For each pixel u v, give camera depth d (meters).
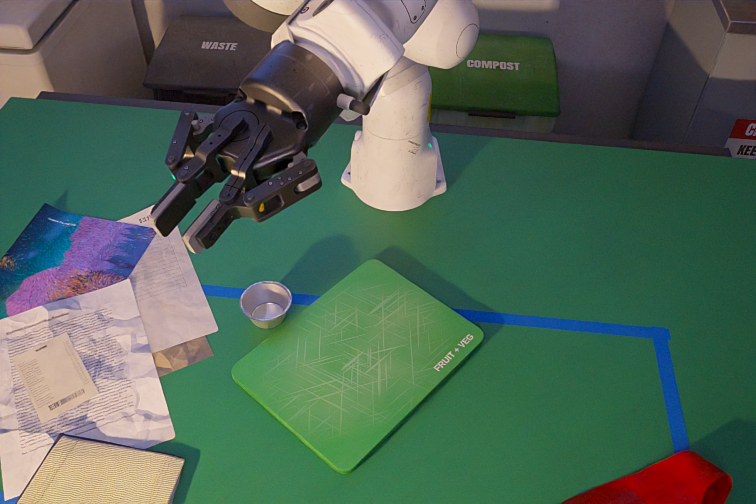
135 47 2.175
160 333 1.048
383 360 1.008
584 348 1.039
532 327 1.065
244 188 0.541
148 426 0.945
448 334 1.040
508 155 1.344
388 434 0.932
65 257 1.151
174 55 1.941
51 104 1.443
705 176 1.307
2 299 1.087
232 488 0.887
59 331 1.048
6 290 1.102
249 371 0.993
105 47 1.984
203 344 1.037
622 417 0.961
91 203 1.242
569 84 2.258
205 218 0.511
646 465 0.914
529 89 1.855
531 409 0.968
